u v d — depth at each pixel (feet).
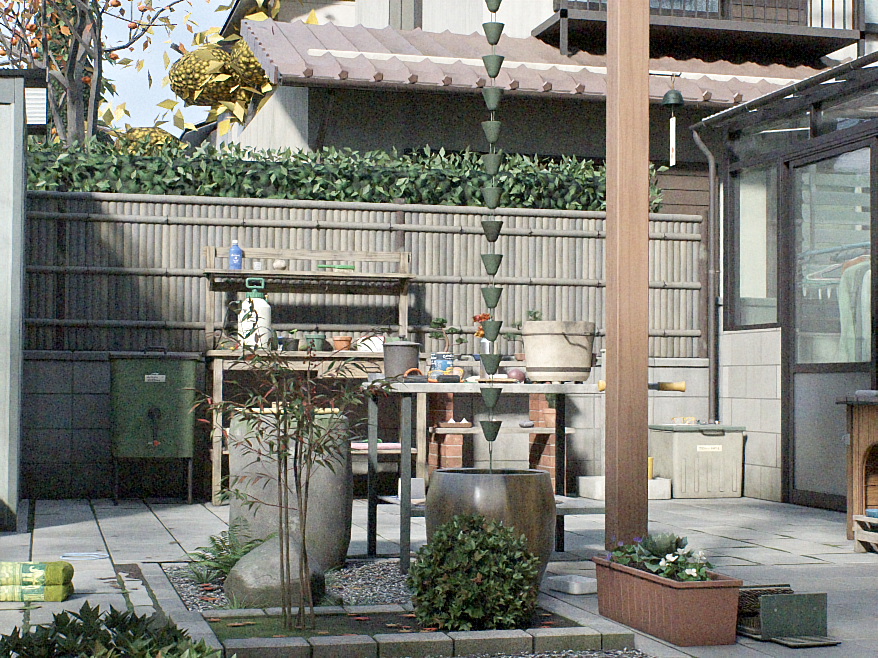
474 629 13.276
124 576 17.408
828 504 27.401
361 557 19.394
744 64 44.521
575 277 31.631
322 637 12.507
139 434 27.299
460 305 30.993
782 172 29.257
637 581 13.830
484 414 30.936
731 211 31.546
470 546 13.152
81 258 29.121
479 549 13.204
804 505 28.330
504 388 18.143
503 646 12.668
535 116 40.065
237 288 29.103
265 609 14.327
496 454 30.972
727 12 46.247
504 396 31.065
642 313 15.512
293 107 40.833
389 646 12.418
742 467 30.709
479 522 13.544
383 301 30.595
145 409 27.329
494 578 13.173
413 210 30.746
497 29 15.852
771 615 13.268
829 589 16.744
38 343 28.875
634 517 15.421
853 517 20.542
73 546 20.508
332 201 30.387
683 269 32.218
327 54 38.556
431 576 13.161
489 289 15.738
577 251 31.649
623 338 15.452
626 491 15.408
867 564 19.119
